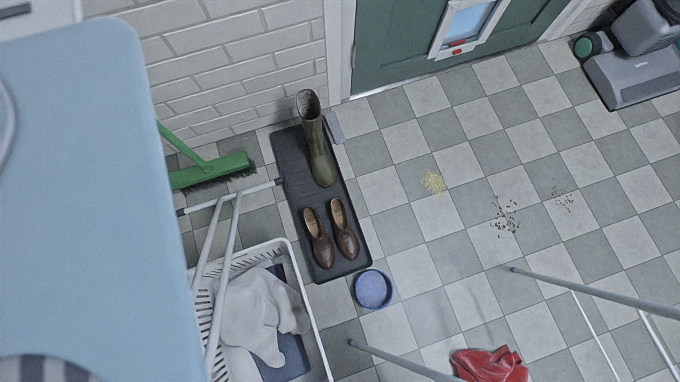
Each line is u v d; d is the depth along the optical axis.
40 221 0.225
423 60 1.164
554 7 1.121
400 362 0.643
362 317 1.028
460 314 1.032
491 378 0.949
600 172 1.164
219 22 0.711
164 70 0.788
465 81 1.264
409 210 1.123
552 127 1.211
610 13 1.203
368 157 1.175
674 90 1.223
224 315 0.945
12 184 0.232
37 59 0.260
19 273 0.215
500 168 1.166
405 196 1.136
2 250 0.219
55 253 0.219
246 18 0.725
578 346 1.008
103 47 0.264
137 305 0.210
